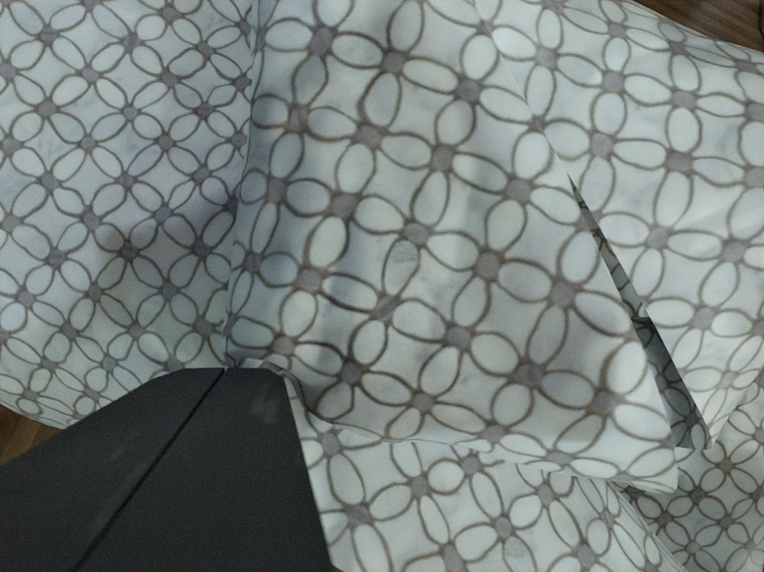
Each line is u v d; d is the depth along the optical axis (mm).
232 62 155
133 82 146
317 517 57
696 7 163
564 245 93
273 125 97
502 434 96
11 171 138
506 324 91
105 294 139
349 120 94
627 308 175
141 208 139
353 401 97
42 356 147
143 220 138
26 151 139
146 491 61
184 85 149
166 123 145
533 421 93
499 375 91
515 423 94
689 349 109
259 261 98
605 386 90
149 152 142
